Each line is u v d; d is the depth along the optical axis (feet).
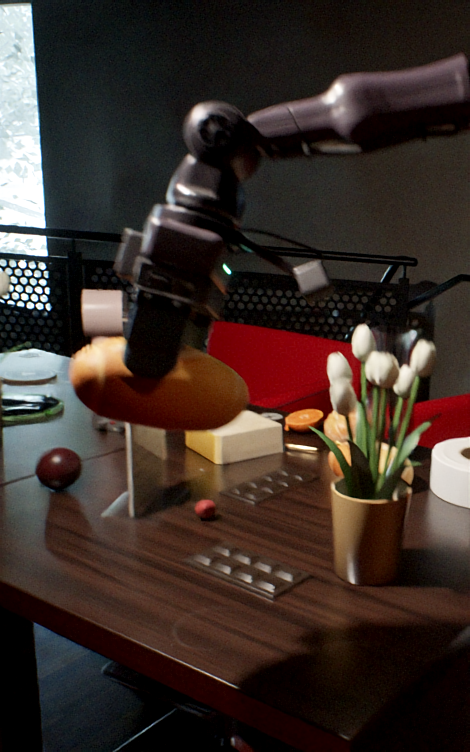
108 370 1.822
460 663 2.945
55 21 19.495
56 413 4.252
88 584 2.584
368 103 1.975
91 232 11.828
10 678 4.588
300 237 17.429
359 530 2.654
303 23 16.250
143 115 18.808
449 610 2.621
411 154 15.737
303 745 2.057
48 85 20.082
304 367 6.354
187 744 6.680
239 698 2.136
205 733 6.828
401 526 2.726
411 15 15.113
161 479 3.352
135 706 7.151
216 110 1.942
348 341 12.518
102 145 19.645
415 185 15.842
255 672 2.207
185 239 1.858
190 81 17.934
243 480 3.562
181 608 2.493
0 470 3.435
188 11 17.544
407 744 2.494
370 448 2.818
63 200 20.726
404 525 2.750
